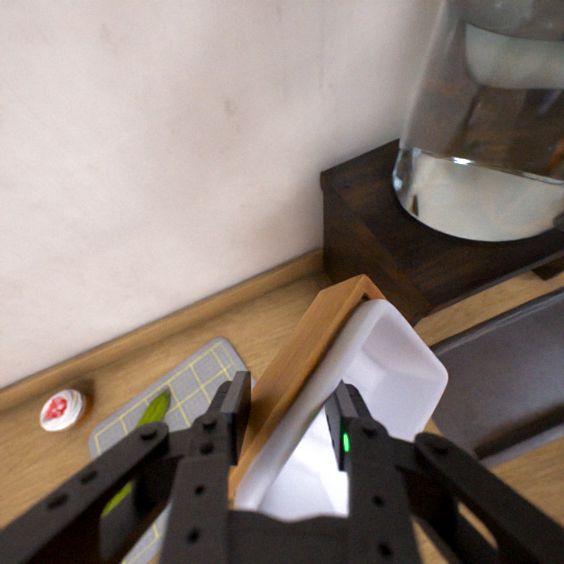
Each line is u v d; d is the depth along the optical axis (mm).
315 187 380
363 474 62
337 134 323
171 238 354
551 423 382
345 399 103
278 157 317
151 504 80
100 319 432
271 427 112
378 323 125
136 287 404
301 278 550
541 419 396
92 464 72
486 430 400
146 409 440
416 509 76
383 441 79
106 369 527
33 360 452
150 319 487
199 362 496
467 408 417
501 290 466
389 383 160
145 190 286
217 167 297
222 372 479
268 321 516
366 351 153
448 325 452
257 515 59
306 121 294
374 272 321
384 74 286
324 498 143
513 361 438
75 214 279
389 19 248
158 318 495
